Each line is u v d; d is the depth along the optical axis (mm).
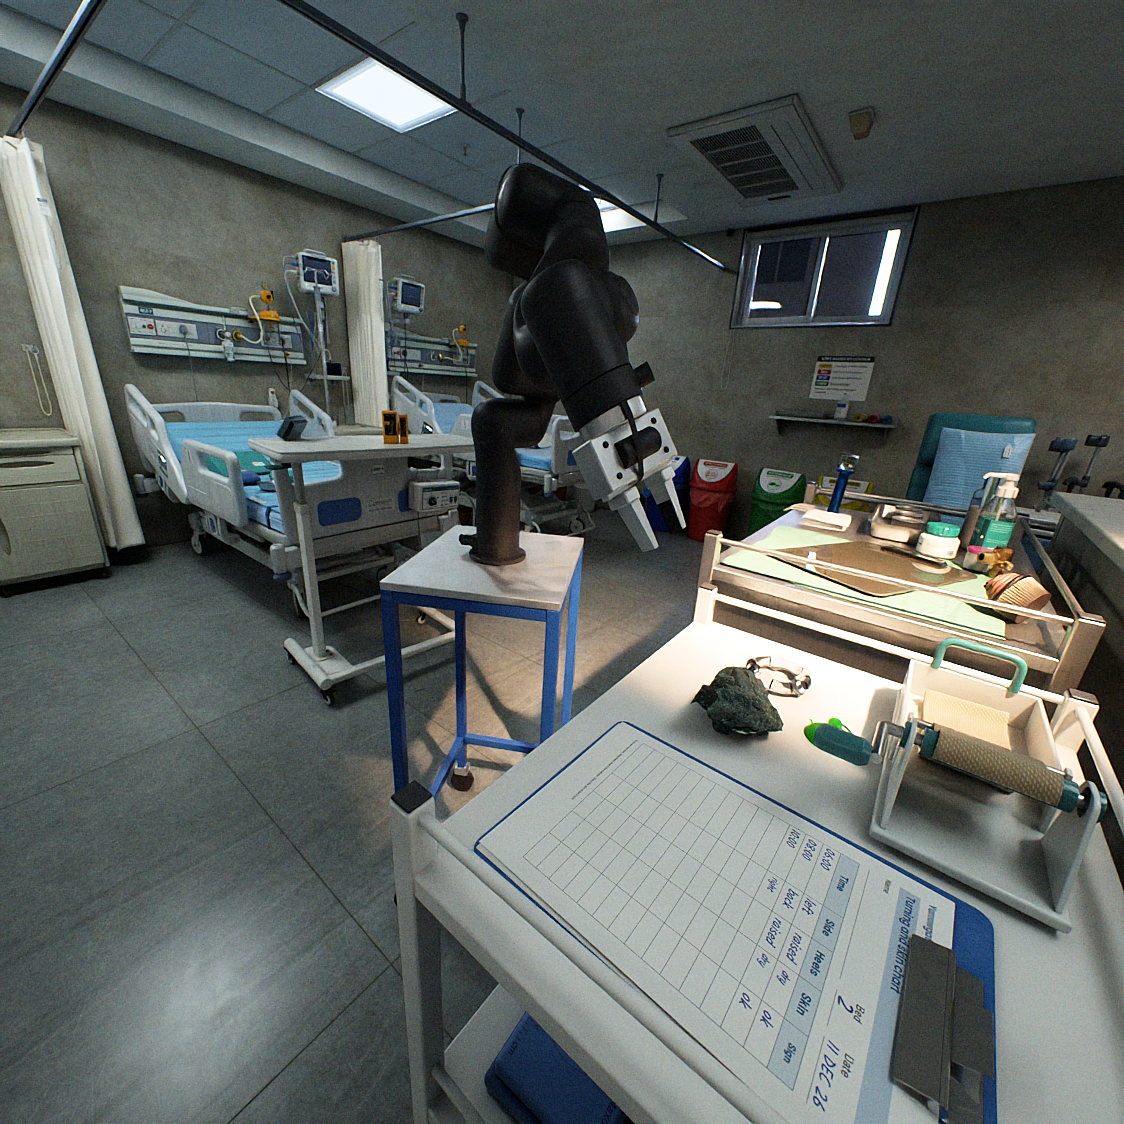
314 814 1456
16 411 2828
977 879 370
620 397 448
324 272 3583
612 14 1808
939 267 3311
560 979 306
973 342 3292
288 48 2371
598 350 442
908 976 310
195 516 3238
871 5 1695
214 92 2793
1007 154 2609
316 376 3891
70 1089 879
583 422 463
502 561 1027
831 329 3766
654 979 304
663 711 570
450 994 1049
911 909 356
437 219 3327
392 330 4280
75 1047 933
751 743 526
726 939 329
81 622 2432
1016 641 655
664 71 2110
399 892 382
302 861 1314
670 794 446
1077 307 2974
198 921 1157
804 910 351
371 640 2432
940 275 3317
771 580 821
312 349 3874
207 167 3226
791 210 3557
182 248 3226
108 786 1508
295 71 2550
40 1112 851
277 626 2509
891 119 2358
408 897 373
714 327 4288
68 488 2700
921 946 327
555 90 2293
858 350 3691
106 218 2923
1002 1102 263
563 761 484
